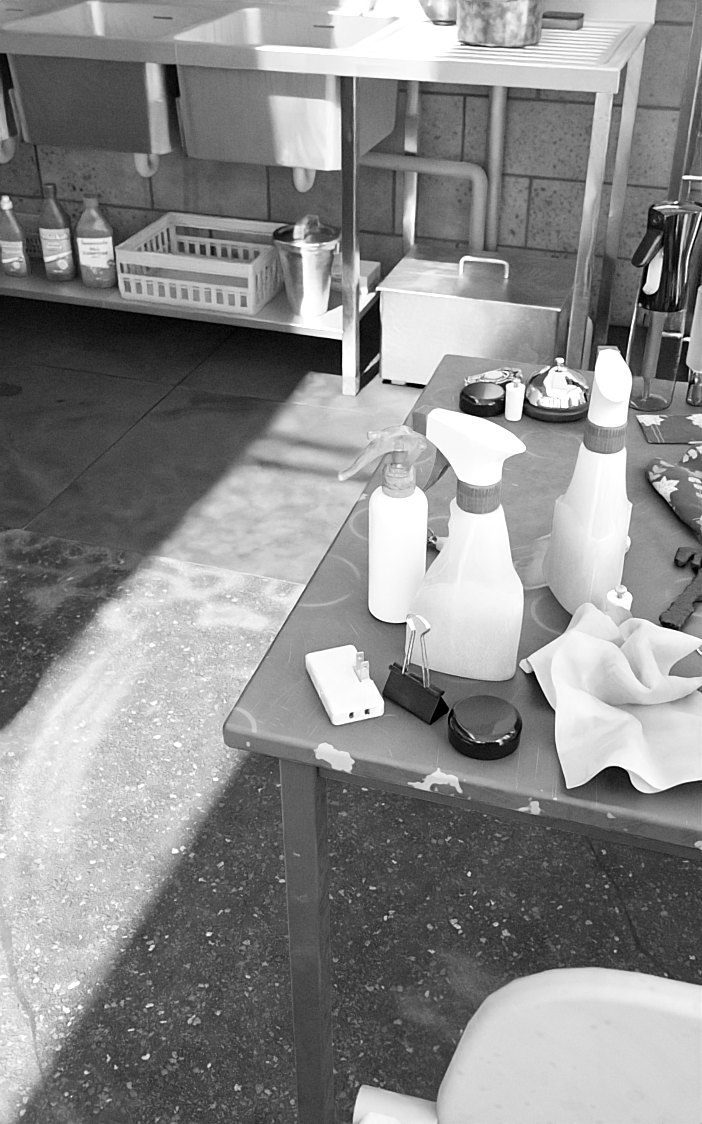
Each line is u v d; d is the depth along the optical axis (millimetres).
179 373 3177
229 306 3067
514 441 838
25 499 2623
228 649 2167
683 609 1010
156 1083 1446
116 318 3507
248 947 1614
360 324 3455
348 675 933
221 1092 1436
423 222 3453
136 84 2805
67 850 1763
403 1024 1512
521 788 847
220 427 2909
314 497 2622
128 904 1677
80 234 3149
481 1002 1539
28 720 2007
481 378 1400
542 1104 593
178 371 3188
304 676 953
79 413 2979
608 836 897
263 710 918
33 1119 1408
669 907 1666
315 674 935
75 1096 1433
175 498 2622
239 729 903
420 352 3011
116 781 1883
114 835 1788
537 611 1025
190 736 1971
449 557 901
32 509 2587
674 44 2976
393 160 3173
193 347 3323
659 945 1612
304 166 2785
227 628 2221
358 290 2911
